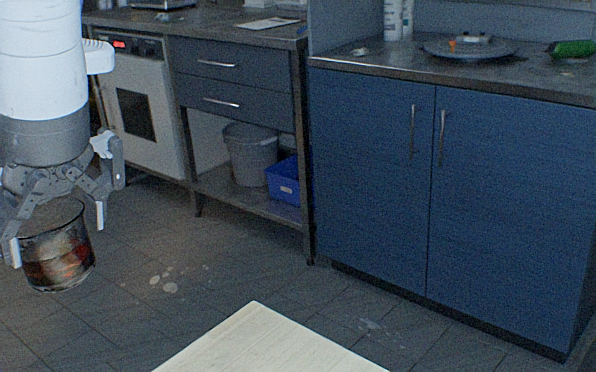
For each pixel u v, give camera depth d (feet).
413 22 6.889
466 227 5.506
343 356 1.877
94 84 9.429
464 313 6.173
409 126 5.510
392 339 6.085
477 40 5.551
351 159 6.169
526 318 5.432
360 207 6.346
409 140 5.571
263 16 7.612
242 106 7.086
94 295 7.162
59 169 1.589
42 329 6.599
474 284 5.696
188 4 8.791
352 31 6.468
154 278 7.420
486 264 5.511
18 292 7.314
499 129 4.907
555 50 5.201
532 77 4.807
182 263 7.704
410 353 5.879
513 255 5.274
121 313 6.793
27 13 1.211
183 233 8.449
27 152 1.420
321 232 6.943
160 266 7.671
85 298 7.115
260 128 8.680
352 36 6.492
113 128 9.386
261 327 2.035
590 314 5.639
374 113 5.733
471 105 4.998
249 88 6.876
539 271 5.154
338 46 6.342
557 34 5.828
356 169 6.175
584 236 4.743
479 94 4.910
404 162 5.709
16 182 1.507
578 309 5.059
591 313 5.675
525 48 5.771
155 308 6.841
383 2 6.788
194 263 7.684
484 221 5.347
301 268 7.407
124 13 8.705
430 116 5.314
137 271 7.597
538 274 5.172
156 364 5.968
